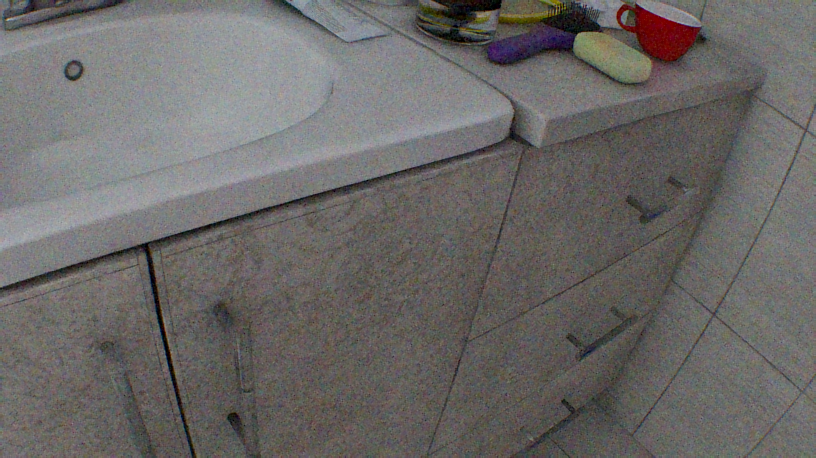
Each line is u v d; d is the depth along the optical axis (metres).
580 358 0.790
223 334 0.399
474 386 0.719
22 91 0.494
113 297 0.323
